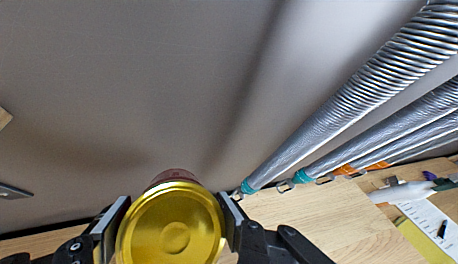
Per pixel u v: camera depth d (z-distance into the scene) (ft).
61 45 0.246
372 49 0.396
